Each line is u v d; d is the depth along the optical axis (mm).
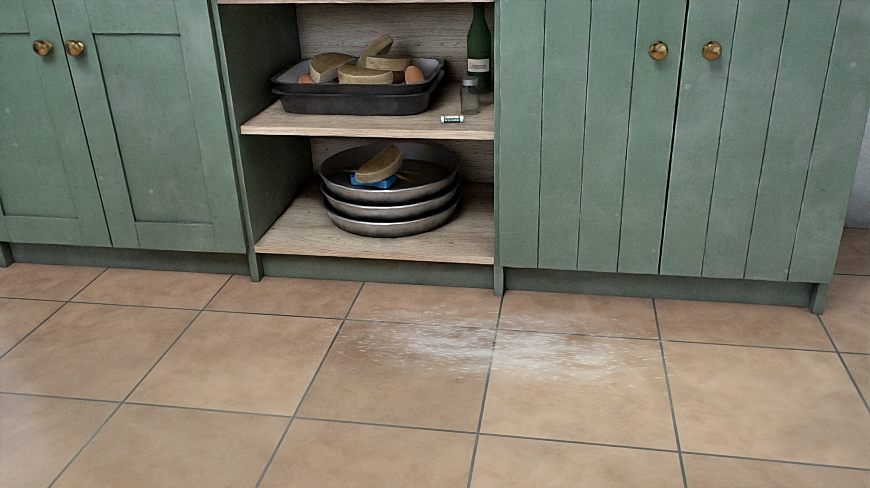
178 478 1218
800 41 1357
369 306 1686
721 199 1505
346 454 1255
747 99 1415
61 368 1509
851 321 1570
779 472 1188
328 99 1692
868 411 1313
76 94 1658
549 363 1468
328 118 1692
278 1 1507
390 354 1513
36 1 1575
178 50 1576
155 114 1649
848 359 1451
